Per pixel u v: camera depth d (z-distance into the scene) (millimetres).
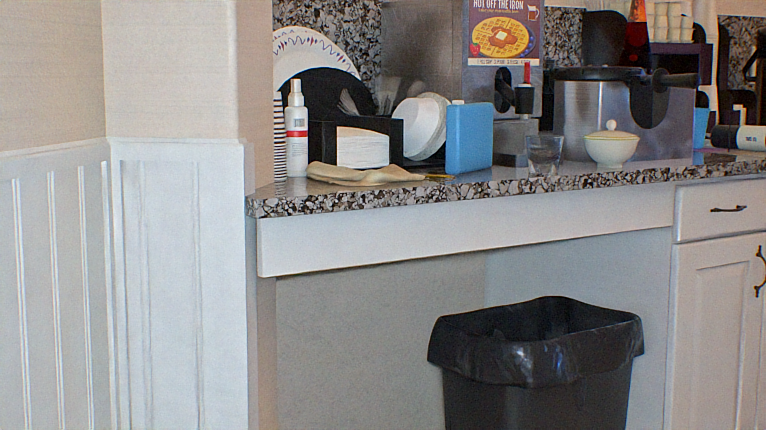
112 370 1605
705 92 2734
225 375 1584
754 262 2246
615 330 2075
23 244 1342
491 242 1818
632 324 2108
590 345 2041
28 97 1352
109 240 1573
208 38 1525
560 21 2646
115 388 1609
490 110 1954
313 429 2388
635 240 2188
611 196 1980
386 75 2259
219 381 1598
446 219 1752
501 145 2118
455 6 2034
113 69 1562
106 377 1596
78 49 1484
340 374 2413
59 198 1433
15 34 1316
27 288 1355
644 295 2179
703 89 2736
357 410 2454
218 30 1520
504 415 1979
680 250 2096
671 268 2113
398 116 2040
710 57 2830
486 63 2067
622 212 2004
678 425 2165
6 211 1299
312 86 2029
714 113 2712
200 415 1613
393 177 1707
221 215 1547
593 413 2092
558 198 1899
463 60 2033
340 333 2398
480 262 2619
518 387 1956
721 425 2253
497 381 1966
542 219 1882
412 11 2157
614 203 1987
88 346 1535
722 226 2165
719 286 2186
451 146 1850
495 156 2039
